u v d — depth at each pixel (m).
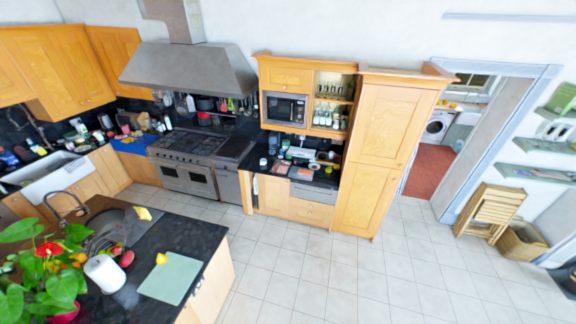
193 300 1.656
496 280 2.541
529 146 2.140
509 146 2.395
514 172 2.346
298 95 2.472
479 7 1.835
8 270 1.598
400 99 1.787
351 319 2.187
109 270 1.424
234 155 2.847
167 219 2.037
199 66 2.373
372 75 1.718
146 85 2.539
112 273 1.450
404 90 1.740
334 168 2.737
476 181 2.705
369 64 2.296
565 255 2.508
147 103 3.397
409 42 2.098
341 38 2.227
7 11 2.469
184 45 2.404
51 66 2.671
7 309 1.036
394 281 2.505
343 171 2.353
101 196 2.262
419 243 2.926
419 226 3.158
